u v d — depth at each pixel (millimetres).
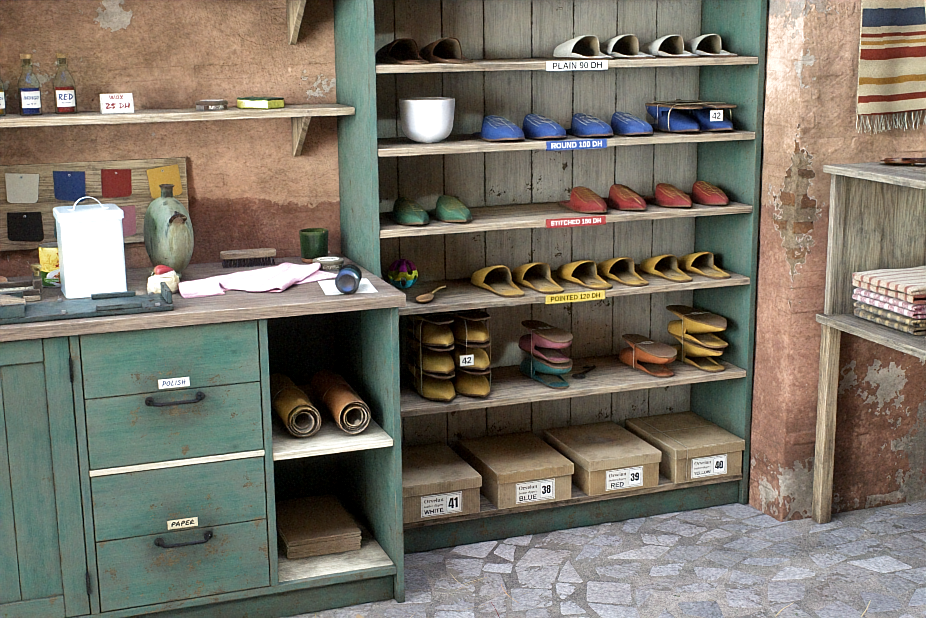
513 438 3893
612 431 3948
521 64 3383
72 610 2984
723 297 3905
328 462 3739
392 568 3244
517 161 3777
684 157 3963
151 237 3265
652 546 3607
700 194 3750
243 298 3065
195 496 3030
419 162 3675
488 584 3376
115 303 2959
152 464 2979
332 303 3034
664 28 3853
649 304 4025
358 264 3490
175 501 3016
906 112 3605
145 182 3425
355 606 3257
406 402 3535
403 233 3365
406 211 3433
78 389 2887
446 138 3581
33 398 2864
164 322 2908
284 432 3239
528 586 3362
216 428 3014
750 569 3452
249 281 3222
